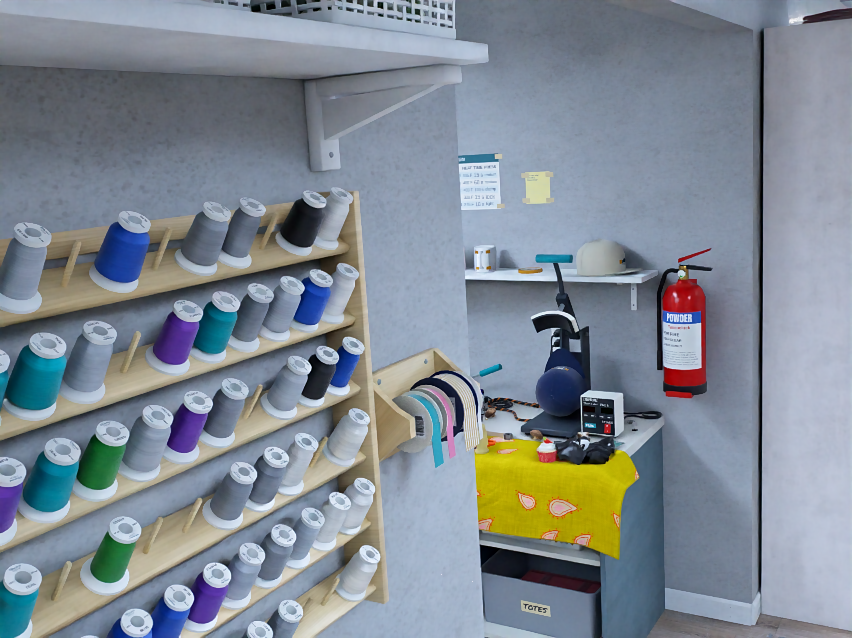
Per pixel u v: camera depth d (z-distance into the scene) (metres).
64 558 0.824
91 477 0.784
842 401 3.235
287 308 0.972
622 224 3.415
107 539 0.792
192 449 0.883
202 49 0.731
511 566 3.545
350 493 1.101
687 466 3.462
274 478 0.959
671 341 3.232
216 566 0.902
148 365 0.858
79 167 0.820
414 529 1.338
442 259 1.375
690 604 3.548
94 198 0.836
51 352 0.715
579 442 3.056
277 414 0.999
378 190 1.223
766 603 3.510
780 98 3.154
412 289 1.306
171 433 0.870
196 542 0.903
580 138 3.435
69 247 0.809
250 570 0.932
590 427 3.233
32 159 0.780
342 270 1.051
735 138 3.156
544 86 3.468
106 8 0.570
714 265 3.272
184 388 0.940
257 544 1.046
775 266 3.264
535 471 2.989
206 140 0.952
